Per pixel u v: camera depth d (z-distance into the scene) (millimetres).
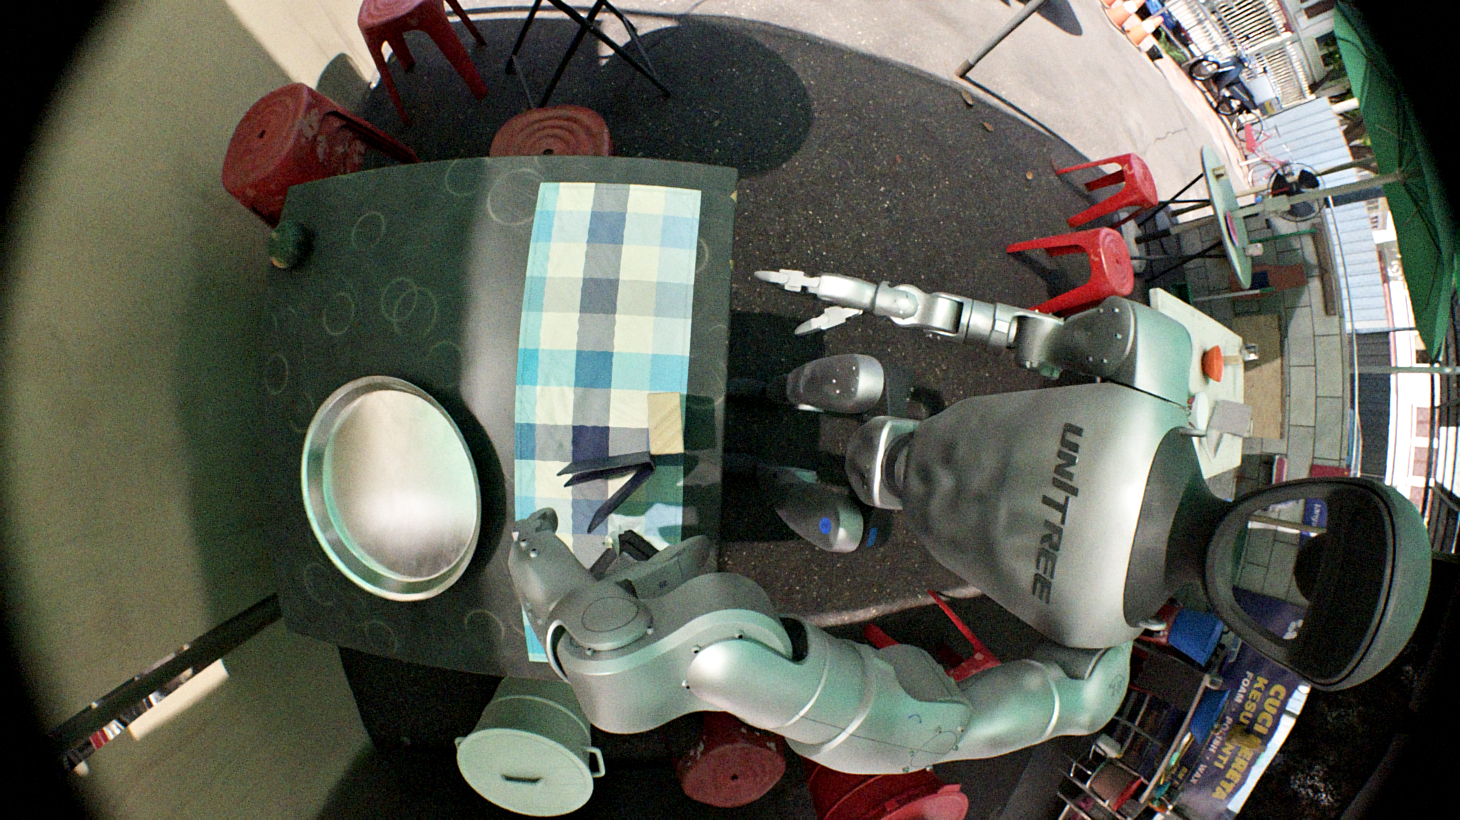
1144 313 207
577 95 1113
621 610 164
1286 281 1061
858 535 599
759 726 157
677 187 492
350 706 974
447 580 432
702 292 507
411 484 442
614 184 475
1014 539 271
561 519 487
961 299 446
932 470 404
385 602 440
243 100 419
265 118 396
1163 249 1822
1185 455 181
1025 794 1874
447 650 461
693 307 506
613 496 483
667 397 427
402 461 438
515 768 771
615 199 477
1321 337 871
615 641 149
